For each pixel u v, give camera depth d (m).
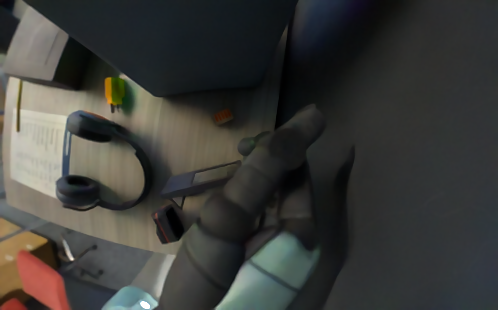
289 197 0.060
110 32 0.077
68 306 0.551
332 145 0.130
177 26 0.095
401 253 0.054
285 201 0.060
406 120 0.061
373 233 0.074
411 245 0.050
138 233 0.272
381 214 0.072
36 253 0.630
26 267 0.427
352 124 0.105
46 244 0.740
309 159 0.170
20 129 0.182
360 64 0.094
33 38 0.113
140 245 0.275
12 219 0.703
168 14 0.080
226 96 0.268
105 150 0.241
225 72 0.191
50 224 0.820
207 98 0.263
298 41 0.236
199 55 0.143
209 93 0.262
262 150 0.053
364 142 0.092
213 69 0.179
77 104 0.215
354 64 0.101
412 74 0.054
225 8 0.086
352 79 0.104
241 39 0.126
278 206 0.062
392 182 0.068
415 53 0.050
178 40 0.112
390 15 0.060
